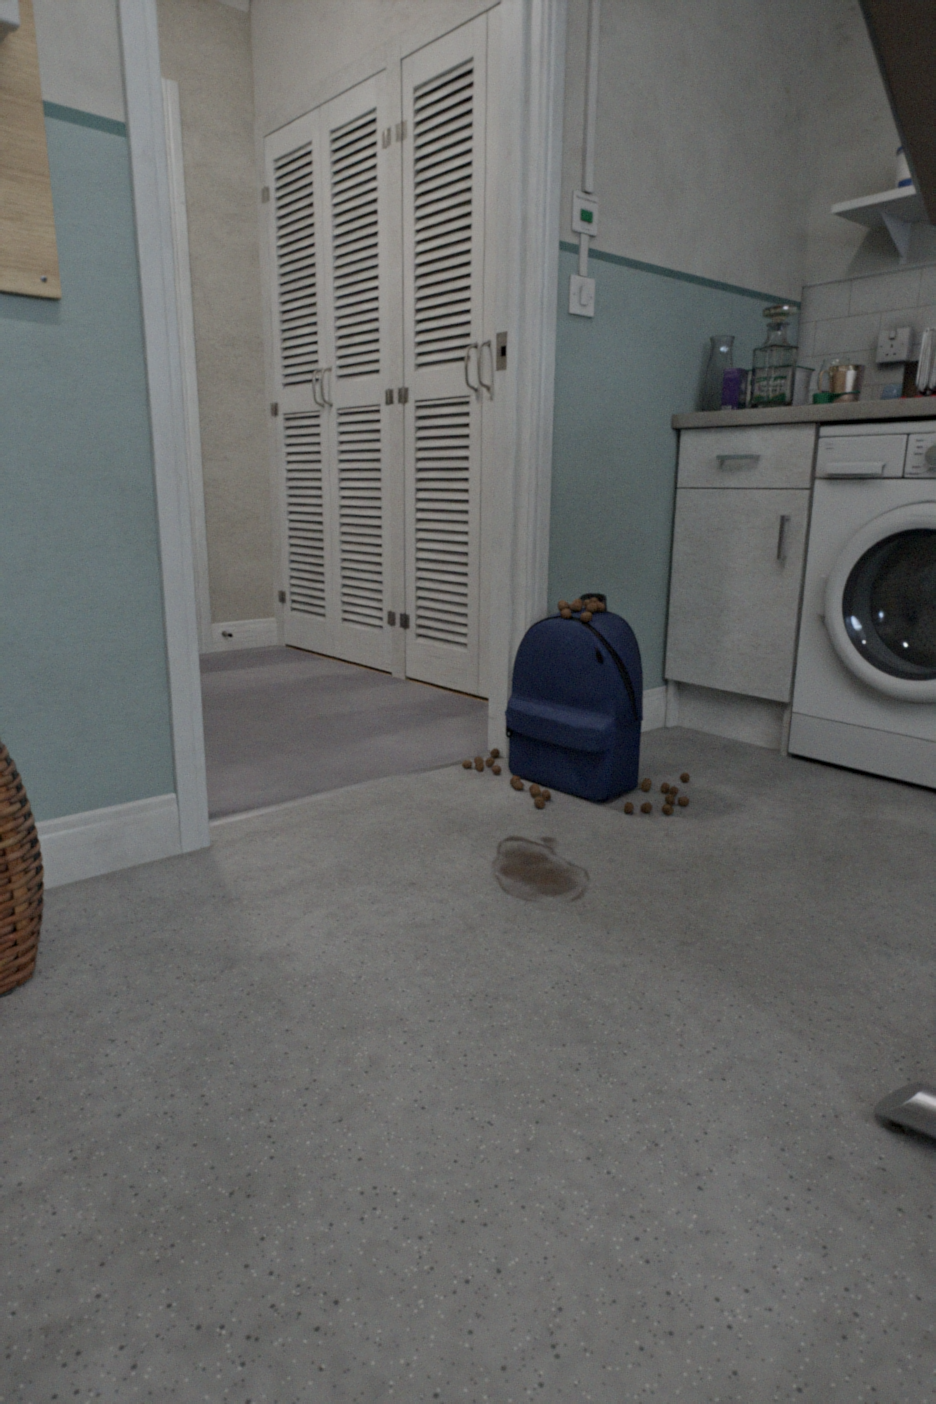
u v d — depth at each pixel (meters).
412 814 1.970
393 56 2.888
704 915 1.521
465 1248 0.856
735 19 2.376
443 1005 1.249
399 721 2.741
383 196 3.030
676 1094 1.074
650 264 2.336
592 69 2.070
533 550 2.226
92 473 1.533
